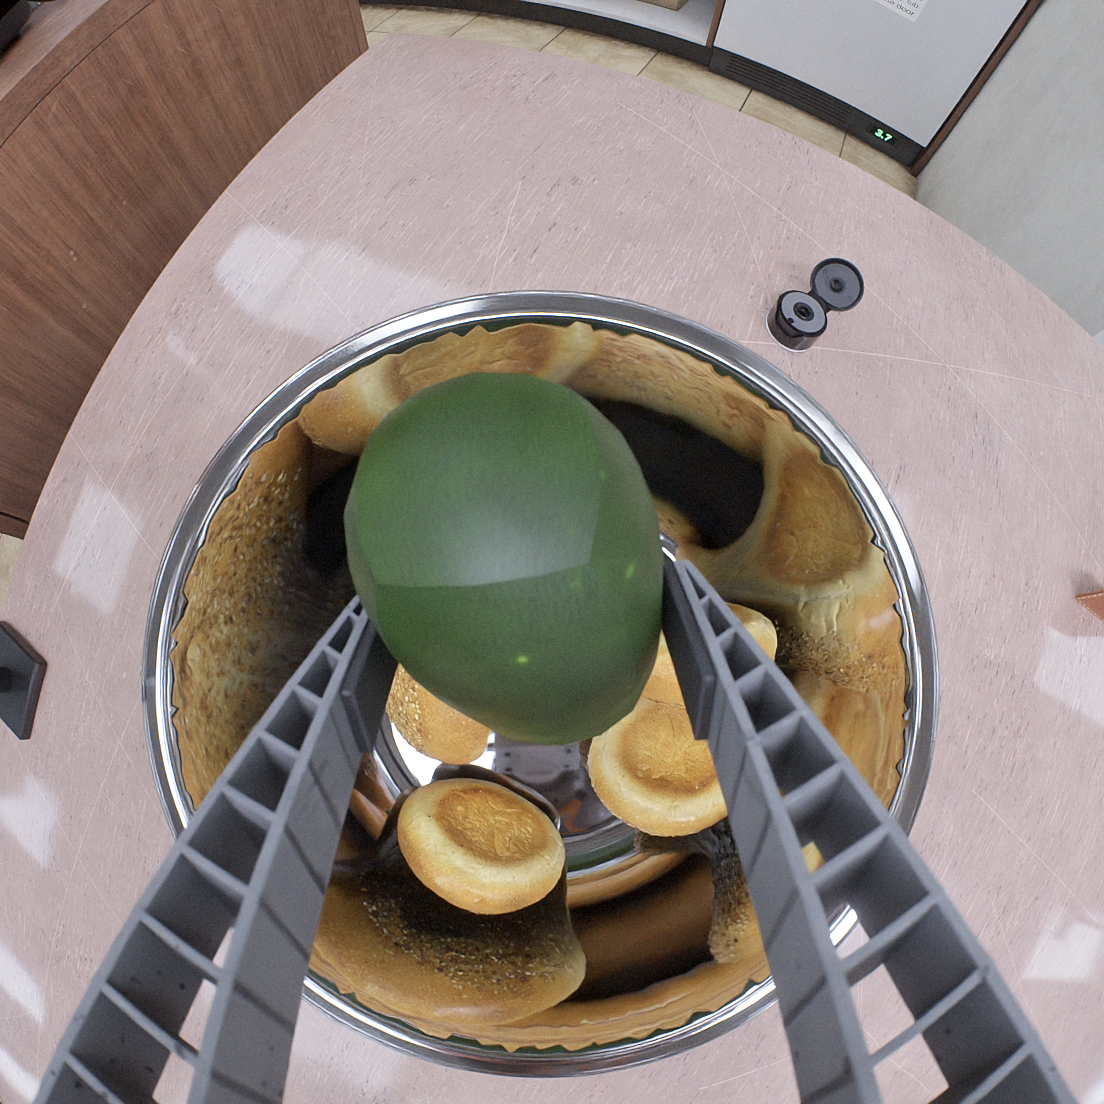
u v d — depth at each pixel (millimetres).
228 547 192
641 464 267
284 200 327
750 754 61
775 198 341
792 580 242
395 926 207
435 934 214
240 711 207
